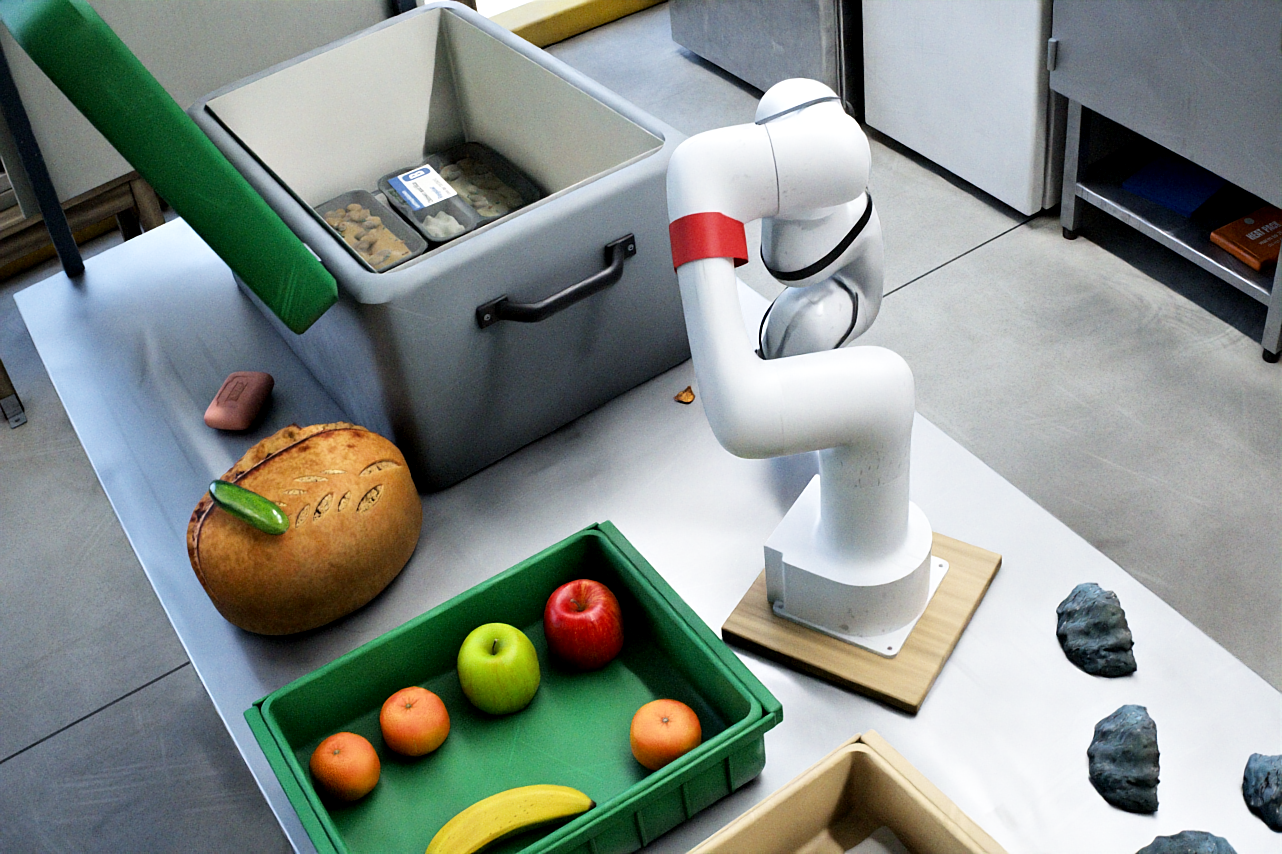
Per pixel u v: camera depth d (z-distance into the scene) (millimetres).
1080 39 2815
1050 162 3185
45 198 1863
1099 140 3253
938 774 1192
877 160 3570
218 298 1857
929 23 3223
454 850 1131
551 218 1429
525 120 1790
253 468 1359
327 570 1341
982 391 2864
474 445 1517
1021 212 3259
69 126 1860
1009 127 3153
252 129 1780
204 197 1179
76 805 2291
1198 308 2998
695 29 3960
